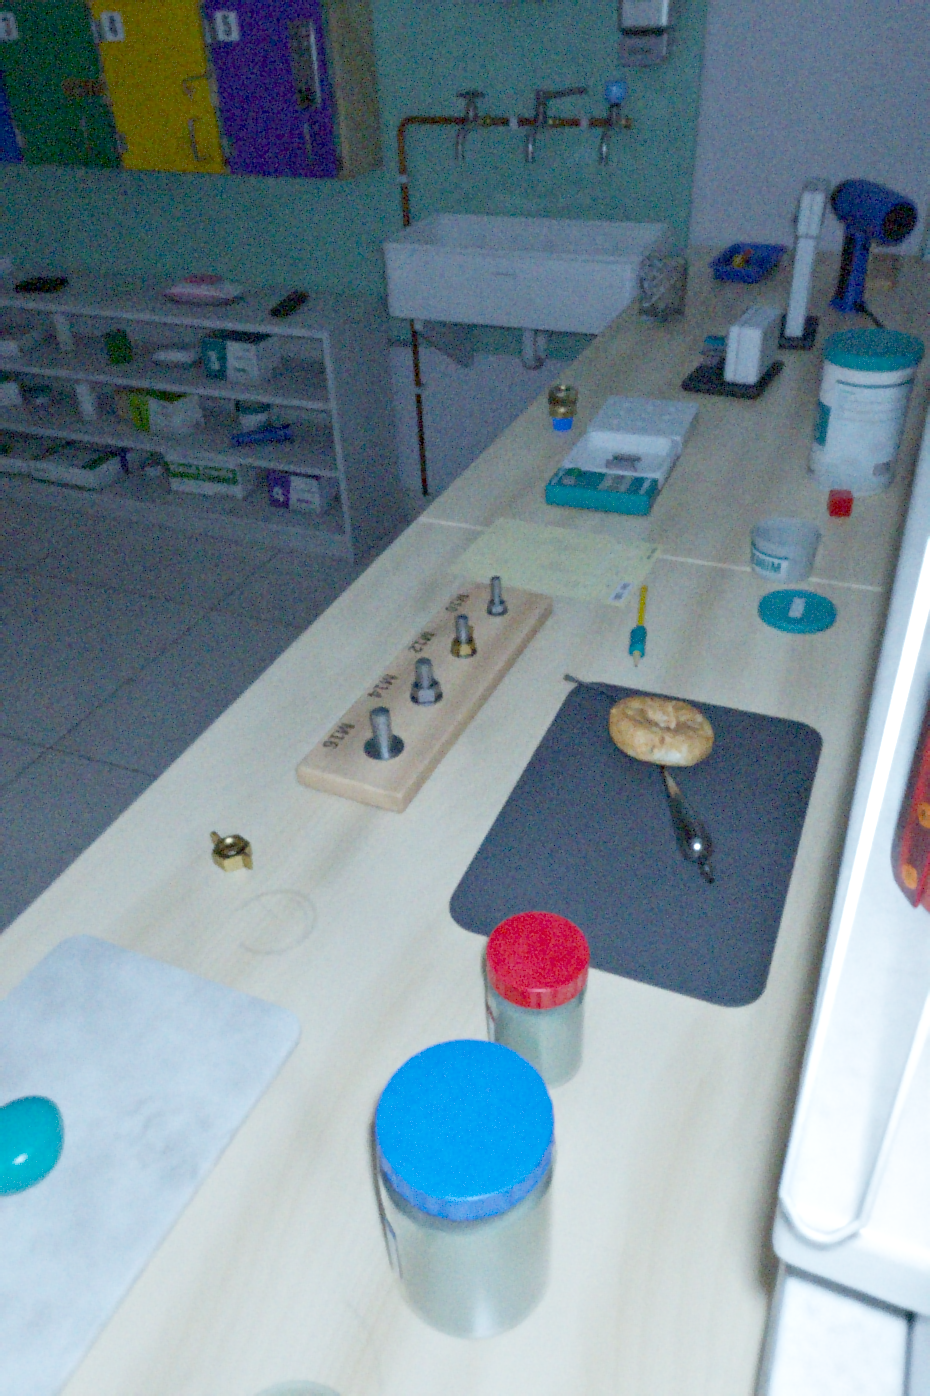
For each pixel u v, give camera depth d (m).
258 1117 0.649
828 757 0.906
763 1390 0.384
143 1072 0.667
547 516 1.302
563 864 0.809
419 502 3.048
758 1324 0.544
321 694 1.011
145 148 2.549
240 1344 0.546
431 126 2.448
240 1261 0.579
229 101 2.406
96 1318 0.551
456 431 2.887
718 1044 0.678
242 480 2.993
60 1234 0.587
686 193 2.316
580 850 0.821
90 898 0.804
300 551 2.923
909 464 1.382
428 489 3.024
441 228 2.533
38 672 2.485
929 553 0.178
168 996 0.715
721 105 2.228
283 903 0.792
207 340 2.730
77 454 3.159
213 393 2.729
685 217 2.343
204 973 0.741
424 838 0.843
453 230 2.526
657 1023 0.692
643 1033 0.687
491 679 0.983
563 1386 0.525
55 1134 0.609
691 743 0.876
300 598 2.721
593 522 1.284
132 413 2.977
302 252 2.744
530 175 2.421
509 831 0.841
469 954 0.745
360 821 0.862
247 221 2.757
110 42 2.441
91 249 2.991
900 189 2.187
